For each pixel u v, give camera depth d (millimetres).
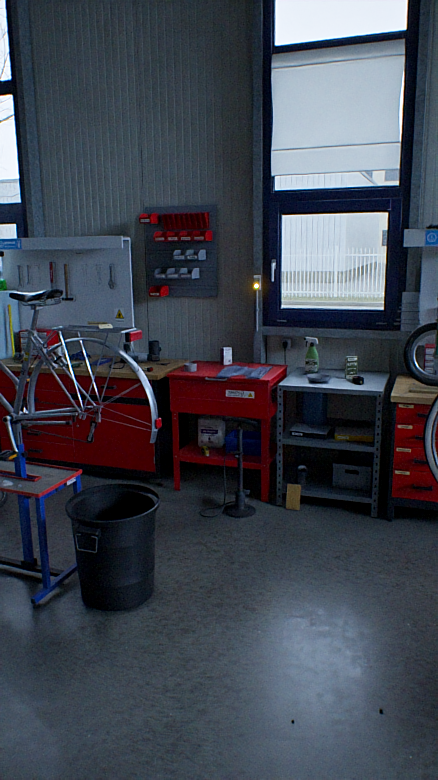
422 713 2338
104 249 4941
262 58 4264
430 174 4173
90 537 2930
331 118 4175
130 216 4981
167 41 4573
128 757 2158
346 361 4150
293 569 3396
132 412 4532
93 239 4816
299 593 3162
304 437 4141
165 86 4652
